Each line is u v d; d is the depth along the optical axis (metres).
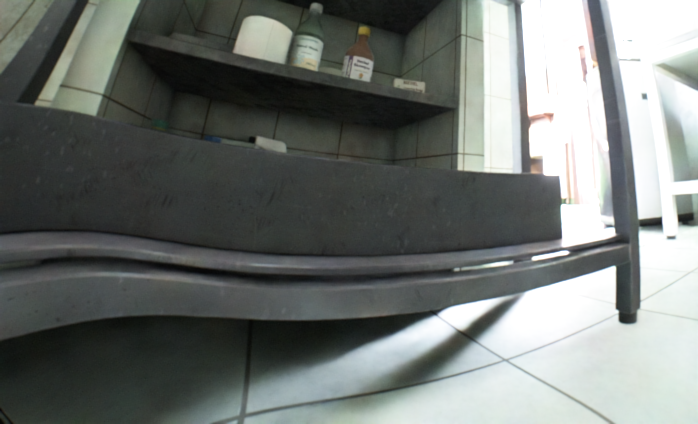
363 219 0.317
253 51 0.581
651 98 1.242
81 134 0.205
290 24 1.005
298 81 0.599
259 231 0.264
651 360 0.280
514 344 0.366
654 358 0.283
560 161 3.548
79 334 0.251
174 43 0.484
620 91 0.544
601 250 0.406
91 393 0.196
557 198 0.460
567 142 3.681
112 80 0.414
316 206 0.299
